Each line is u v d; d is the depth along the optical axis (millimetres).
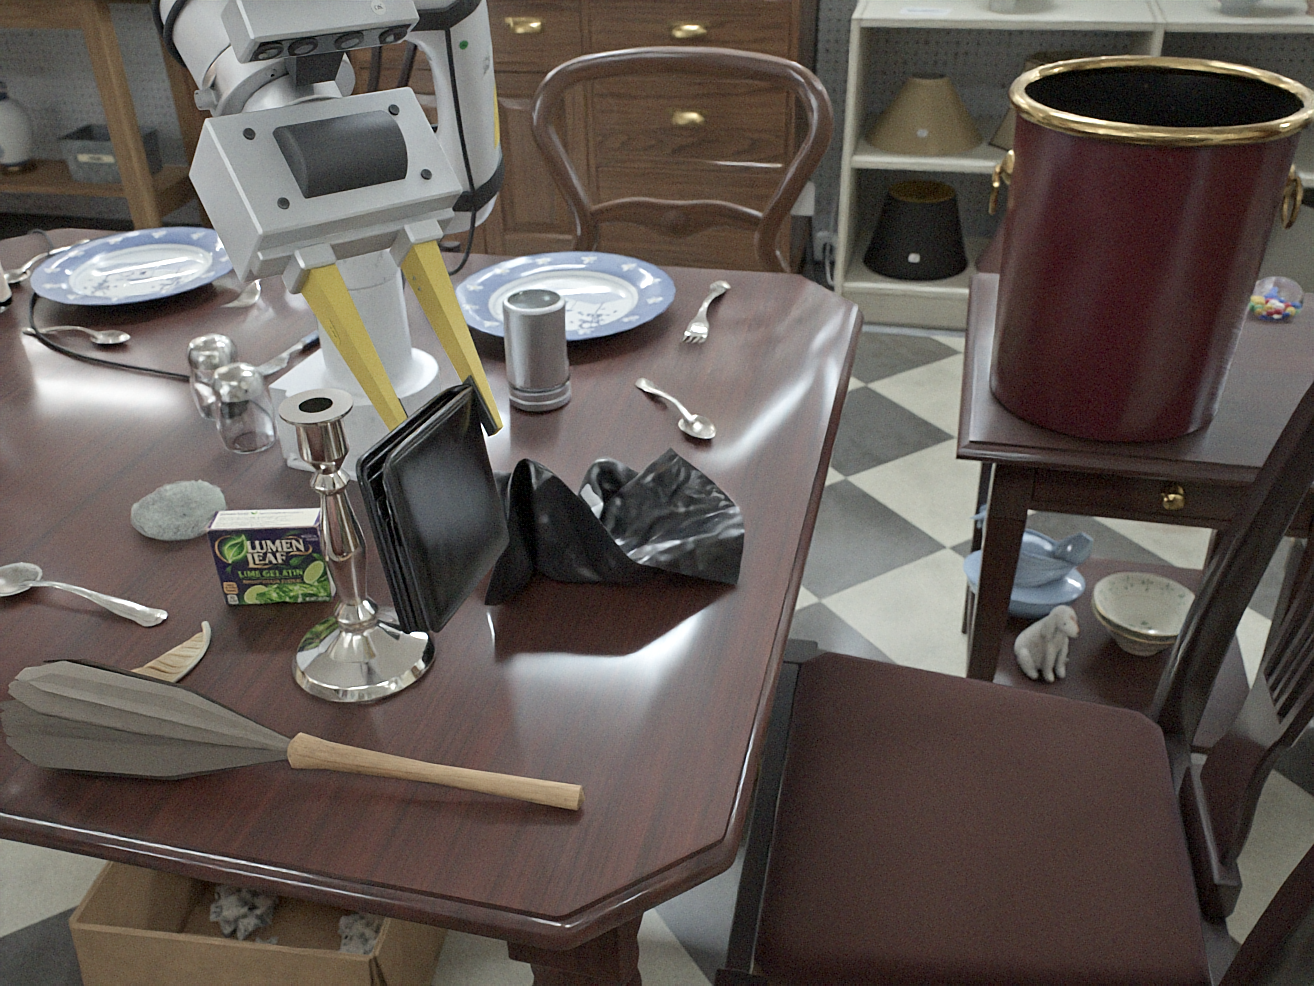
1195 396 1379
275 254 608
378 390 613
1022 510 1496
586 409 1225
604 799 784
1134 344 1330
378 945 1353
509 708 860
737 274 1501
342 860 750
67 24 3321
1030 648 1740
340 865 747
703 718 843
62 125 3961
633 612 946
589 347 1344
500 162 1019
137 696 784
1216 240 1261
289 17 570
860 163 2963
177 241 1624
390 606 964
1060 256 1322
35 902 1702
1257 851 1694
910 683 1290
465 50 894
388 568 567
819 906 1055
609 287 1465
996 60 3141
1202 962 1004
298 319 1438
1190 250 1264
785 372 1276
